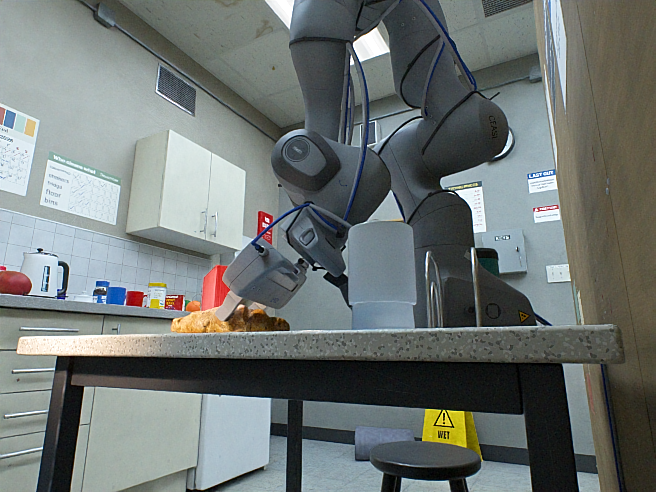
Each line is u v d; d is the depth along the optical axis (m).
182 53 3.121
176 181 2.534
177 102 3.009
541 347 0.283
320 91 0.718
